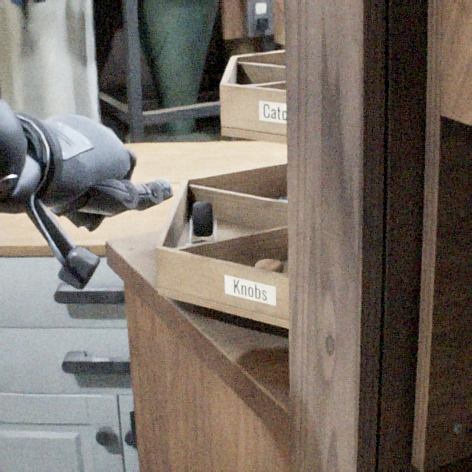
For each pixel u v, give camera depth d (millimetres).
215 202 1252
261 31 3053
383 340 694
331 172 675
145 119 3058
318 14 652
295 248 743
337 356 713
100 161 691
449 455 736
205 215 1138
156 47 3178
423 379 707
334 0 630
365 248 661
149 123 3068
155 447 1294
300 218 727
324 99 665
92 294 1591
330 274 701
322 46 655
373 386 702
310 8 659
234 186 1303
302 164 710
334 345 714
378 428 719
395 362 704
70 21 2928
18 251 1615
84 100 3035
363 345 686
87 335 1660
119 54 3487
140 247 1266
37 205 622
